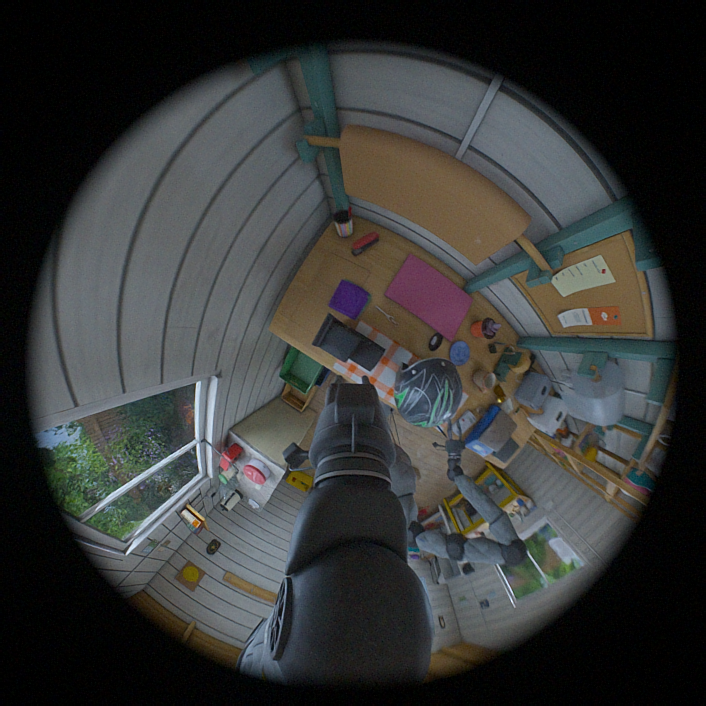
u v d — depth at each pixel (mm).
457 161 99
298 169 251
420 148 103
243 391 812
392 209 259
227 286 370
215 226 212
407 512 420
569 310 197
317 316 602
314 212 463
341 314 591
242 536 842
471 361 571
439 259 508
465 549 209
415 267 513
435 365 384
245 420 968
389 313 575
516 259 233
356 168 177
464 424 613
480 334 487
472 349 561
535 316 349
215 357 478
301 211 409
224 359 536
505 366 532
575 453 298
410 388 407
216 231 224
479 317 530
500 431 531
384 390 634
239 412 869
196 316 317
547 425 427
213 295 339
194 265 230
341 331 395
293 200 342
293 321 618
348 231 486
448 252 438
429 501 1867
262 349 802
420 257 513
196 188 112
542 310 295
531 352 517
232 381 661
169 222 116
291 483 1831
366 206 423
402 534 54
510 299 399
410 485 515
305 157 174
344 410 101
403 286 535
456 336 561
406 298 543
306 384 1246
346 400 104
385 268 540
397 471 524
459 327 552
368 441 98
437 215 212
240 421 934
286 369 1166
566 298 187
